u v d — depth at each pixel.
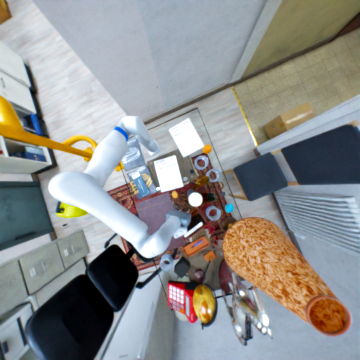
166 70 0.974
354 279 0.876
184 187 1.502
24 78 1.625
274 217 1.382
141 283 0.851
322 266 1.097
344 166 0.585
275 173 0.940
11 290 0.923
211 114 1.481
